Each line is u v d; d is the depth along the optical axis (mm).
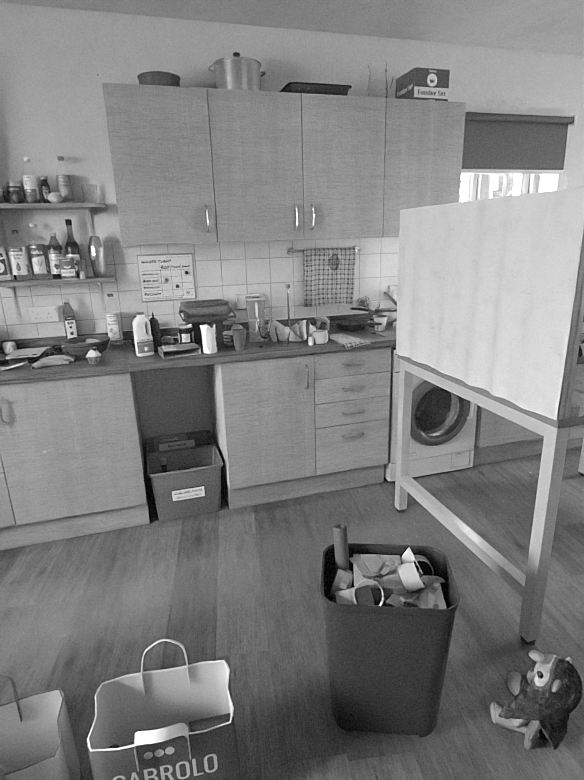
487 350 1826
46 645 1890
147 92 2328
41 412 2316
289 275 3091
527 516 2653
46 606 2094
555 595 2072
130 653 1842
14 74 2419
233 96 2439
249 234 2642
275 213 2652
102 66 2514
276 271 3060
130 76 2560
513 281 1646
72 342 2586
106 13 2459
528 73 3186
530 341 1594
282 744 1494
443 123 2785
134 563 2359
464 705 1600
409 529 2566
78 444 2407
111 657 1826
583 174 3512
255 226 2640
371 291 3282
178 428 3155
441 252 2025
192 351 2583
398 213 2854
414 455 3032
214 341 2525
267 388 2614
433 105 2741
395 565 1504
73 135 2558
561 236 1442
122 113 2322
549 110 3300
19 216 2587
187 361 2430
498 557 1966
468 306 1898
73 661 1814
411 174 2812
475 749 1463
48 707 1329
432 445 3008
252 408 2621
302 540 2500
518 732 1509
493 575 2204
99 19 2457
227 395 2560
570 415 1556
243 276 3009
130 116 2335
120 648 1866
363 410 2809
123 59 2531
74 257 2627
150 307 2901
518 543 2425
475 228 1812
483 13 2594
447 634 1369
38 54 2425
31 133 2504
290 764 1436
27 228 2612
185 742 1197
